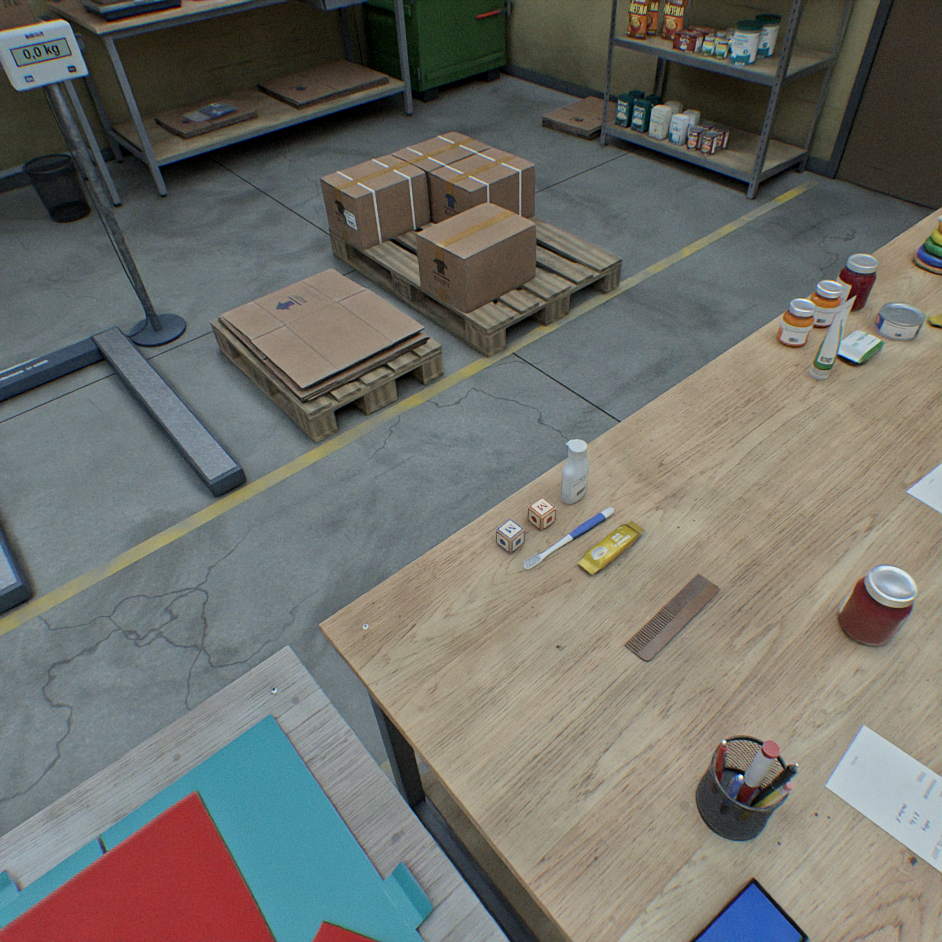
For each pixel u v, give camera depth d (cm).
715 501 116.2
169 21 368.0
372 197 315.4
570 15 473.5
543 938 128.6
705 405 133.1
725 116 423.6
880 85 352.7
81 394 283.6
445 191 324.1
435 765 87.6
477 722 91.3
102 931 75.5
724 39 356.7
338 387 256.8
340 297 287.8
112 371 293.7
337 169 430.5
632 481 120.1
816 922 74.4
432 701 93.6
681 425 129.5
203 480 241.3
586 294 320.1
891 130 358.6
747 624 99.8
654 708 91.6
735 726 89.5
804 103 384.9
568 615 102.0
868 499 115.1
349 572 215.6
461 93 518.3
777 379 137.6
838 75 365.2
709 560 107.9
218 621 205.2
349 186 319.1
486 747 89.0
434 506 233.2
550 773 86.4
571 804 83.7
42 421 272.7
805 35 368.1
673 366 280.3
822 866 78.0
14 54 227.7
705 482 119.3
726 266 332.0
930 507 113.4
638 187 395.5
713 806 82.6
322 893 77.6
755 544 109.6
